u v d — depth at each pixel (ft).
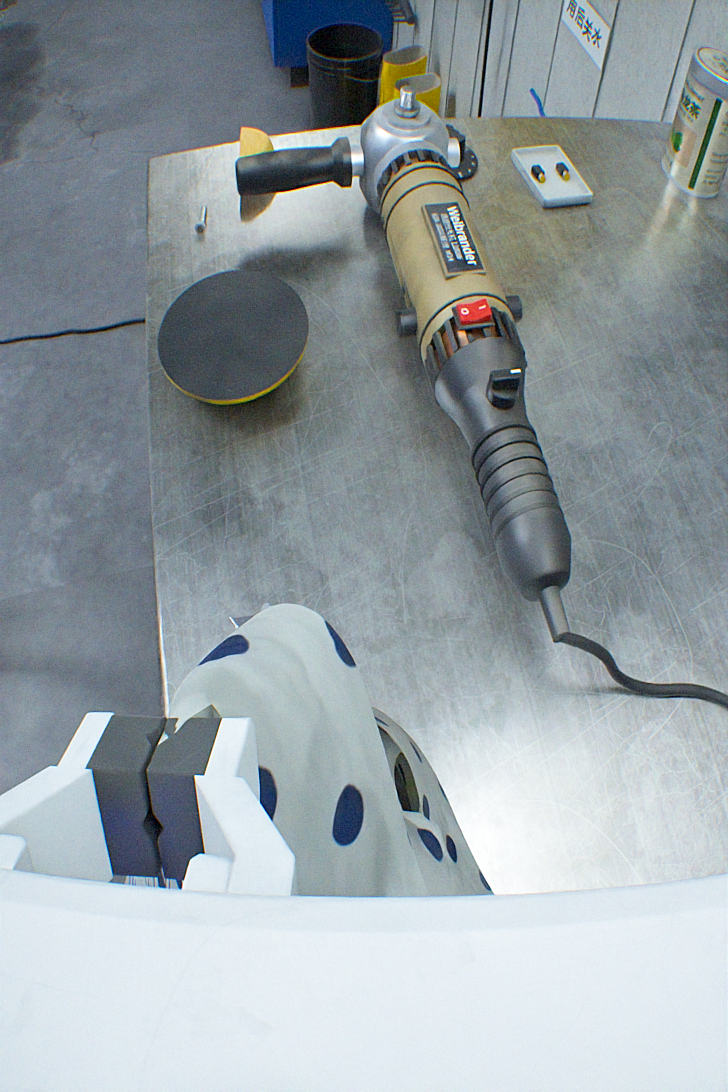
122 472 5.282
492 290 1.689
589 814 1.457
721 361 2.028
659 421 1.904
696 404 1.944
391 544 1.688
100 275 6.160
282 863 0.293
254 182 1.967
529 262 2.129
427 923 0.233
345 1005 0.204
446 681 1.559
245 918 0.233
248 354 1.785
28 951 0.209
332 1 6.866
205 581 1.618
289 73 7.572
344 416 1.832
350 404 1.849
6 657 4.613
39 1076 0.171
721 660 1.620
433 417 1.848
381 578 1.650
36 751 4.369
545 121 2.496
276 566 1.645
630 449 1.854
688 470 1.842
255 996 0.205
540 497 1.490
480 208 2.224
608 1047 0.188
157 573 1.620
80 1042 0.183
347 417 1.831
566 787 1.478
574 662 1.596
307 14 6.921
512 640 1.608
